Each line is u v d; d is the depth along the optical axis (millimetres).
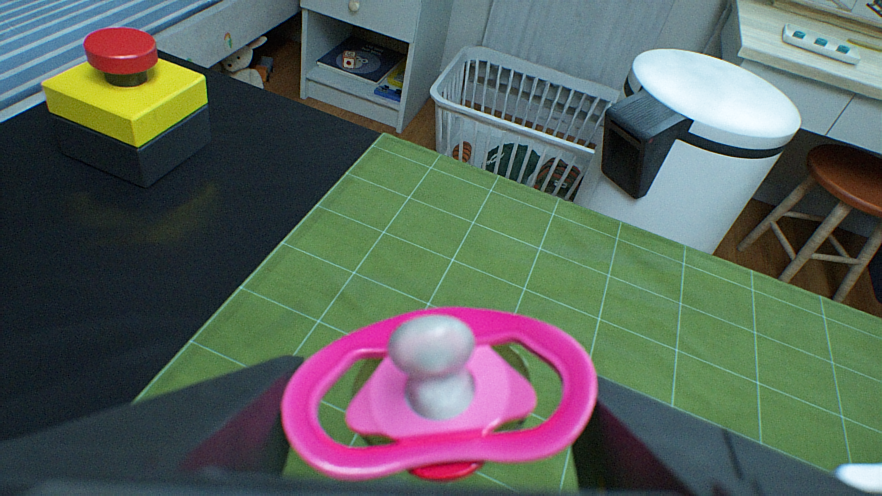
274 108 482
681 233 1094
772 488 66
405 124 1863
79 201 368
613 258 420
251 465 103
